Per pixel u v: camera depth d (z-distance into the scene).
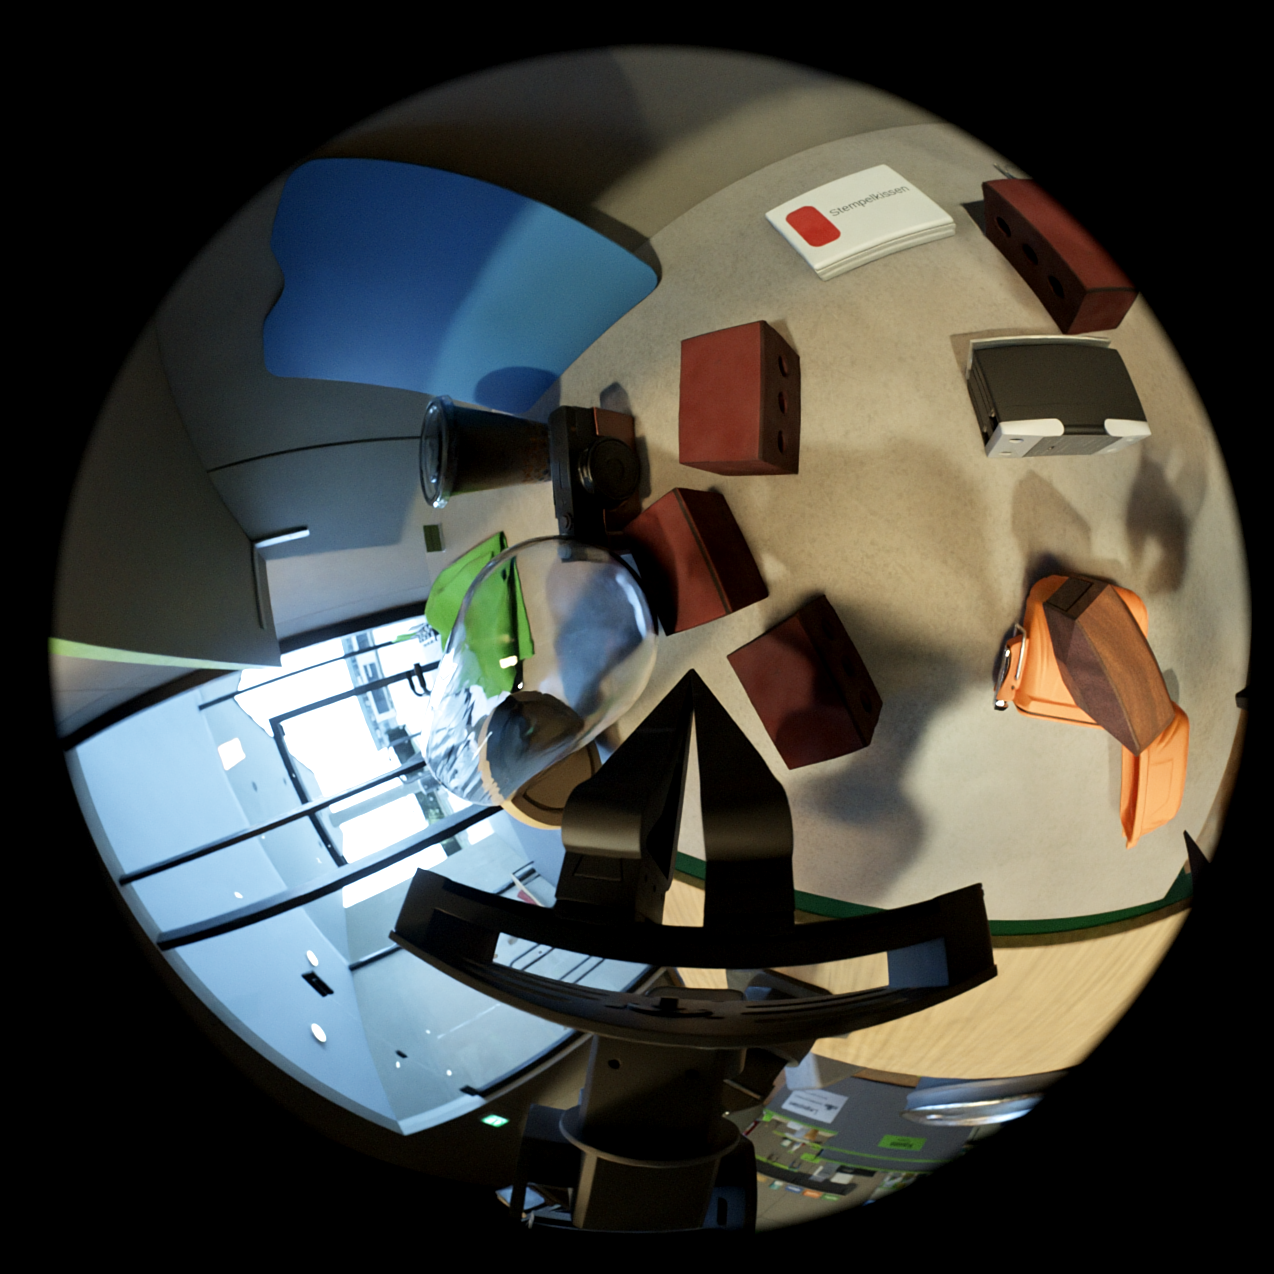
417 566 1.035
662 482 0.244
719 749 0.093
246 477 0.224
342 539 0.571
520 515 0.390
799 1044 0.205
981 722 0.137
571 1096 1.576
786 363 0.141
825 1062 0.486
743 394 0.136
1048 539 0.093
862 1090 1.041
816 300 0.127
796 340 0.147
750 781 0.079
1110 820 0.066
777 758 0.240
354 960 2.550
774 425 0.144
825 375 0.146
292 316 0.091
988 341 0.061
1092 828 0.077
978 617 0.130
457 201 0.073
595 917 0.061
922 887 0.171
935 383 0.108
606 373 0.245
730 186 0.106
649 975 2.702
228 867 1.243
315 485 0.346
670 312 0.189
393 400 0.280
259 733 3.502
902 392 0.122
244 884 1.363
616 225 0.149
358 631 1.485
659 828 0.105
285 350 0.117
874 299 0.106
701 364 0.144
